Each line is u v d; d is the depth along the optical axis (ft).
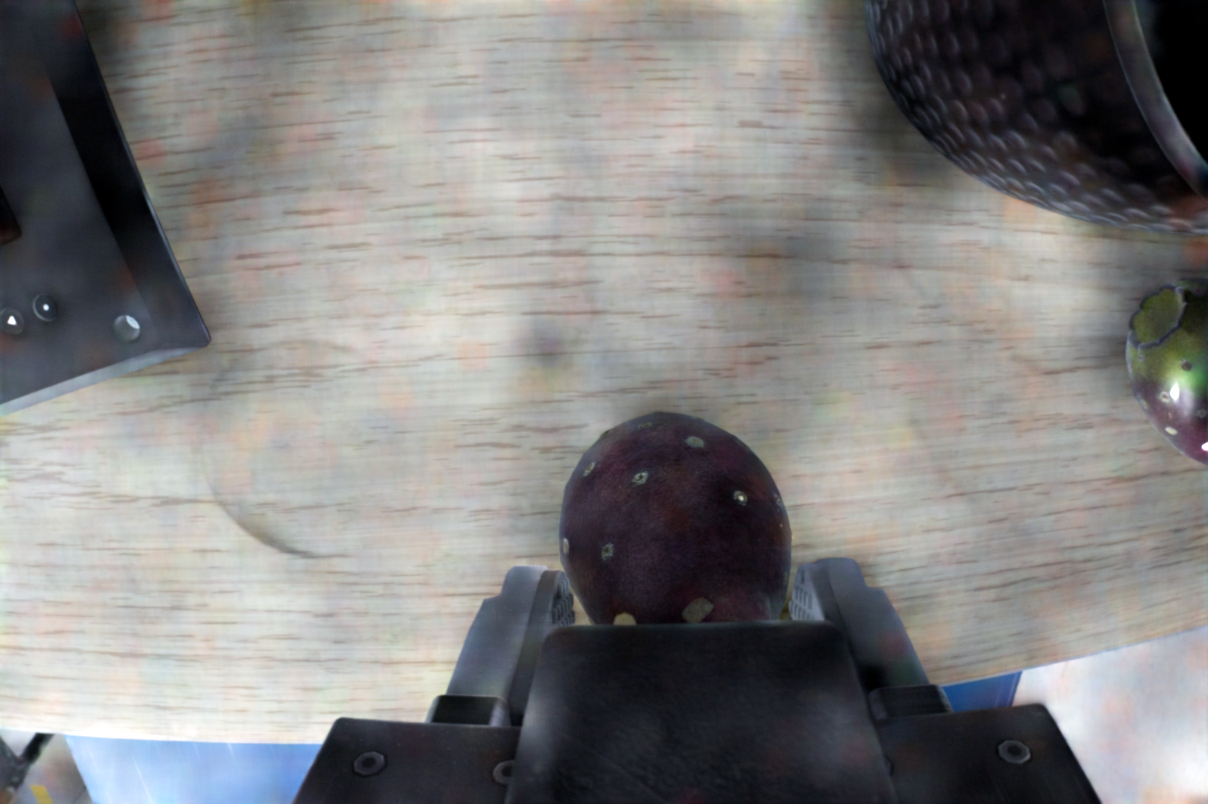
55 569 0.655
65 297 0.513
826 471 0.703
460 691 0.362
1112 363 0.703
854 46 0.585
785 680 0.222
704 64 0.580
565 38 0.564
